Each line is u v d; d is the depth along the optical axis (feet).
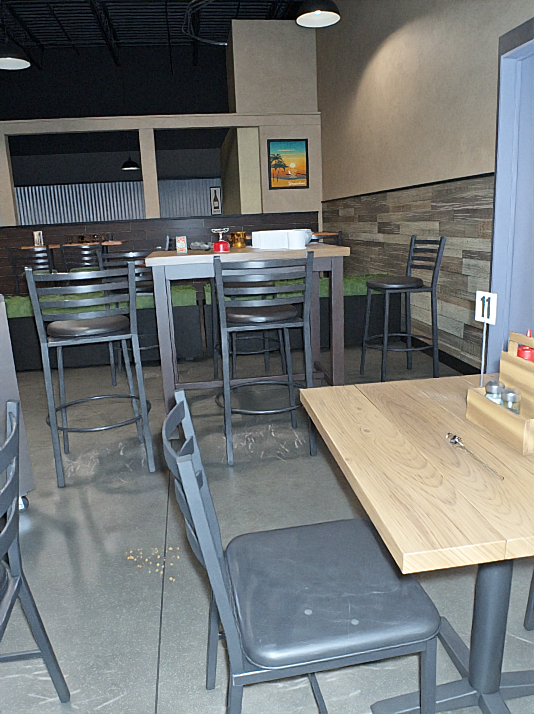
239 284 12.707
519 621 5.147
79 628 5.331
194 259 9.206
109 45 30.215
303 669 3.137
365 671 4.673
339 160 22.580
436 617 3.286
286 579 3.674
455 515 2.634
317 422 4.061
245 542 4.138
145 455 9.431
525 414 3.553
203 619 5.409
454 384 4.677
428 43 13.726
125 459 9.298
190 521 2.994
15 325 14.932
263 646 3.104
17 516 3.569
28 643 5.139
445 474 3.061
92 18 29.913
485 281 11.993
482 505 2.711
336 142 22.793
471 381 4.738
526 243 11.036
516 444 3.293
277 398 12.176
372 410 4.139
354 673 4.658
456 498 2.793
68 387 13.725
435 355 12.409
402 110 15.761
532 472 3.026
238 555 3.981
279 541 4.128
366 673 4.651
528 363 3.480
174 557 6.469
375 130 18.109
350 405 4.273
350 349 16.409
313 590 3.549
